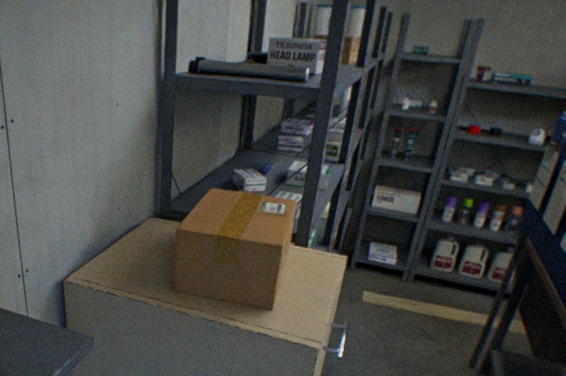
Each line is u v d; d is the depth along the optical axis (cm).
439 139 388.6
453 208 376.9
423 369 300.9
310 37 324.5
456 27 353.4
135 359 113.6
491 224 370.0
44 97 95.2
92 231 123.9
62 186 107.7
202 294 107.4
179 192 164.8
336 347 319.4
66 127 104.0
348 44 198.5
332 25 112.9
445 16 353.4
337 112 333.4
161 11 129.8
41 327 85.1
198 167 183.3
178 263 105.9
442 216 394.9
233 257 100.9
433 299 379.0
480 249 377.7
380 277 409.4
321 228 245.5
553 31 328.8
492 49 349.5
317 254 129.3
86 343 81.4
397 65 341.1
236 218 108.6
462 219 376.5
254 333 96.8
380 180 423.6
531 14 330.3
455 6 348.0
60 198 108.1
